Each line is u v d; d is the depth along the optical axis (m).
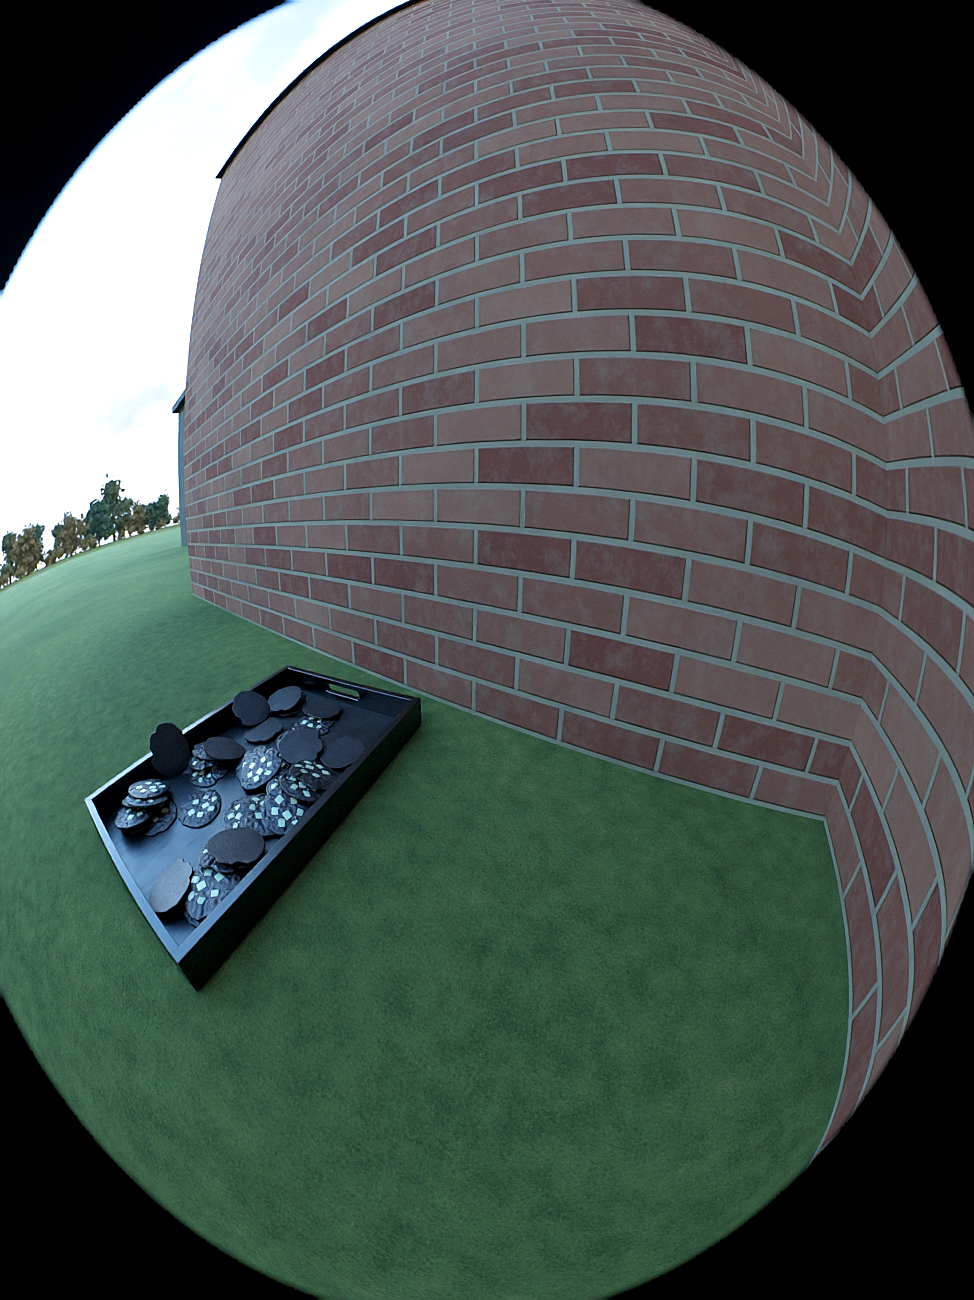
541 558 0.656
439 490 0.746
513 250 0.528
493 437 0.653
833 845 0.347
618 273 0.446
